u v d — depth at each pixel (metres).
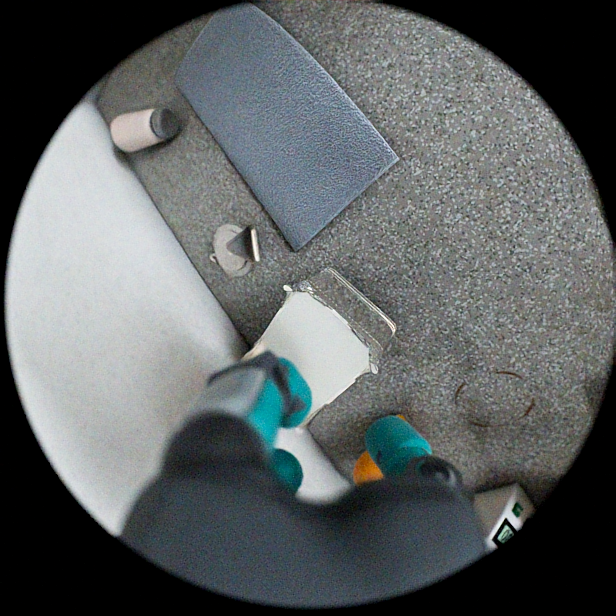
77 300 0.290
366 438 0.136
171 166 0.384
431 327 0.277
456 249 0.242
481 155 0.207
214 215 0.373
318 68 0.234
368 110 0.237
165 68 0.331
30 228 0.278
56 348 0.253
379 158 0.238
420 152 0.229
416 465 0.104
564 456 0.241
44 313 0.258
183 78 0.310
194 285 0.420
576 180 0.176
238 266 0.365
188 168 0.369
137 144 0.357
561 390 0.229
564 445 0.239
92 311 0.298
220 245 0.368
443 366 0.283
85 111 0.415
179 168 0.378
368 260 0.286
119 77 0.384
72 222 0.325
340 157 0.255
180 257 0.427
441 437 0.312
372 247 0.280
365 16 0.205
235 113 0.294
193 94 0.314
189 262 0.435
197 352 0.369
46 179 0.316
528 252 0.213
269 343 0.289
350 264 0.298
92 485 0.216
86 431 0.238
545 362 0.231
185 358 0.353
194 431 0.054
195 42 0.283
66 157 0.353
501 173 0.204
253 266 0.364
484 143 0.203
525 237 0.211
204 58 0.287
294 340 0.270
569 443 0.236
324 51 0.235
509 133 0.191
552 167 0.183
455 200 0.229
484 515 0.272
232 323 0.435
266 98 0.271
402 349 0.301
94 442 0.239
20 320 0.234
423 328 0.281
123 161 0.433
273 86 0.262
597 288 0.191
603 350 0.199
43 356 0.239
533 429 0.254
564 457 0.242
